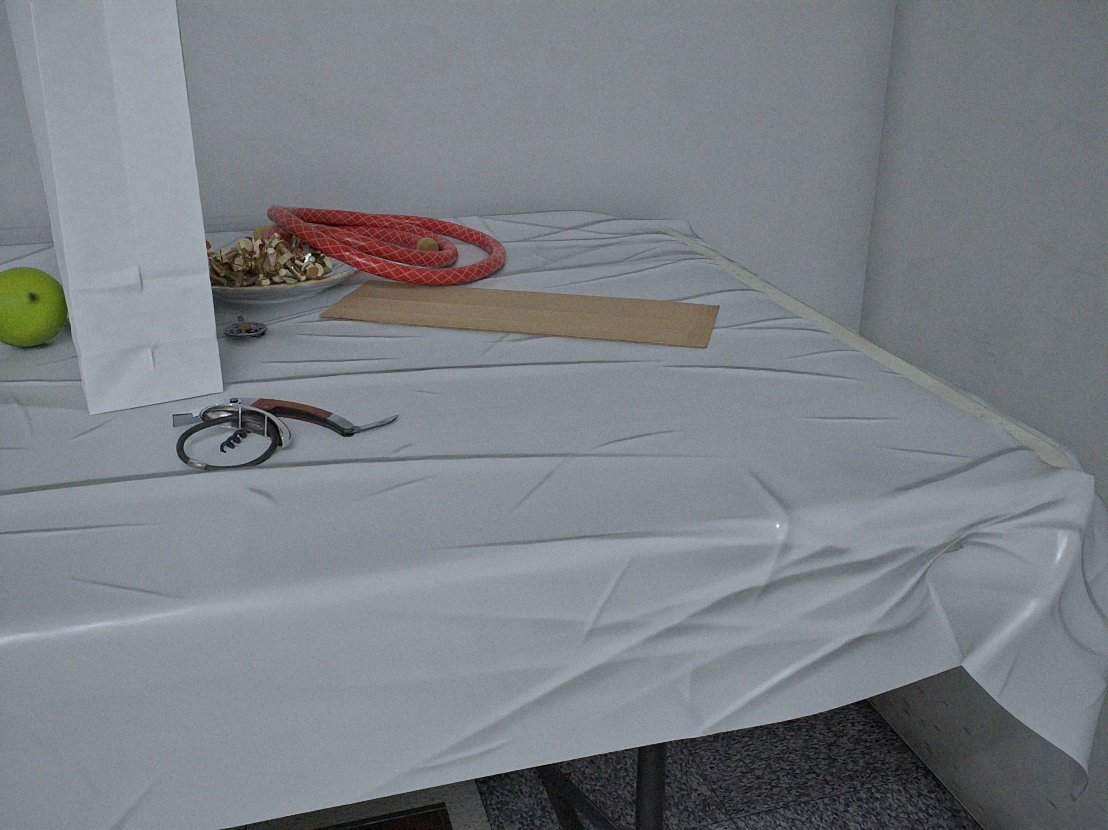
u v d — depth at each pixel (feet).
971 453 2.324
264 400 2.545
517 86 4.257
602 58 4.314
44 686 1.700
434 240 3.848
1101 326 3.691
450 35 4.114
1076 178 3.727
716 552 1.952
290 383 2.725
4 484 2.206
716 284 3.549
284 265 3.320
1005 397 4.198
